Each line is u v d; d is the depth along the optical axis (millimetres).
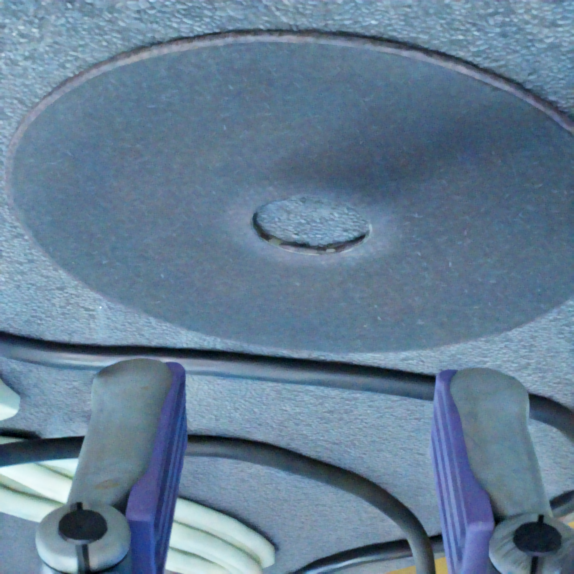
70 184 250
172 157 239
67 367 318
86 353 317
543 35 202
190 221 259
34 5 207
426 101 217
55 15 208
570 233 250
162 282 283
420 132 225
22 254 282
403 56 207
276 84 217
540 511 176
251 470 389
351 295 281
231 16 205
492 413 192
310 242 266
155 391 195
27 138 237
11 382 346
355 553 446
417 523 395
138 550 176
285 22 206
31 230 267
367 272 271
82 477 180
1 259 284
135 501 175
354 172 238
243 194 248
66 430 374
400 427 349
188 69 215
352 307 285
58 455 348
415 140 228
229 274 277
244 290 283
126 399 193
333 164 236
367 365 316
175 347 317
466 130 223
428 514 412
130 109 226
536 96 215
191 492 412
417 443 359
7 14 209
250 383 332
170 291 286
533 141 224
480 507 176
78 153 240
